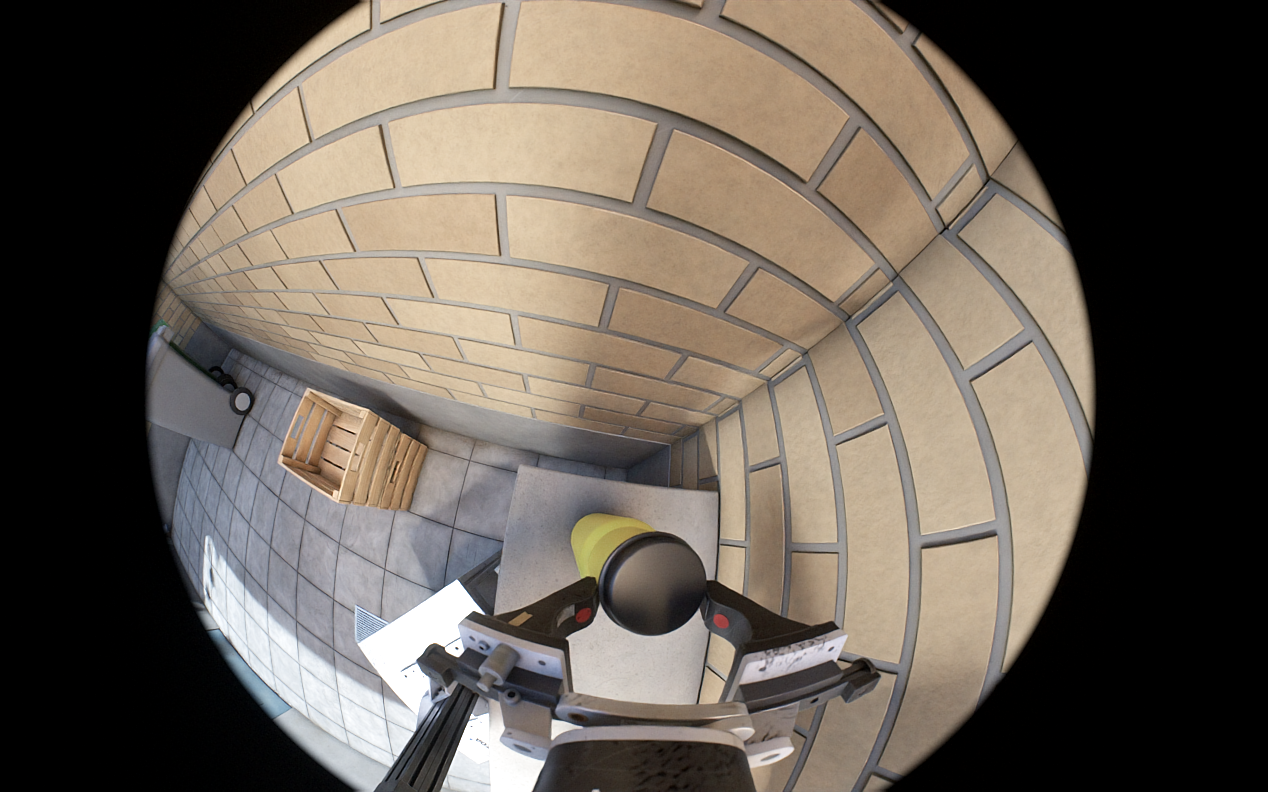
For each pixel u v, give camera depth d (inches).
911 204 2.63
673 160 4.41
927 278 3.61
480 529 30.47
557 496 12.51
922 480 3.62
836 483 7.11
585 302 9.57
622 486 13.66
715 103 2.79
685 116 3.27
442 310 10.24
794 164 3.57
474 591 14.84
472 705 7.14
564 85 2.66
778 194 4.51
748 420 13.92
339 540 20.20
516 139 3.90
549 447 33.04
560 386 16.44
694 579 4.03
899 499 4.25
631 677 8.17
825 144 2.72
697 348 11.38
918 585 2.43
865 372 6.57
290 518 16.22
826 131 2.41
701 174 4.62
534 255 7.58
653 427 21.39
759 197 4.78
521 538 10.96
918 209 2.59
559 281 8.67
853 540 5.43
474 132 3.46
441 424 31.95
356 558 20.37
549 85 2.62
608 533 6.31
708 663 9.04
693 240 6.58
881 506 4.84
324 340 12.78
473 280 8.60
